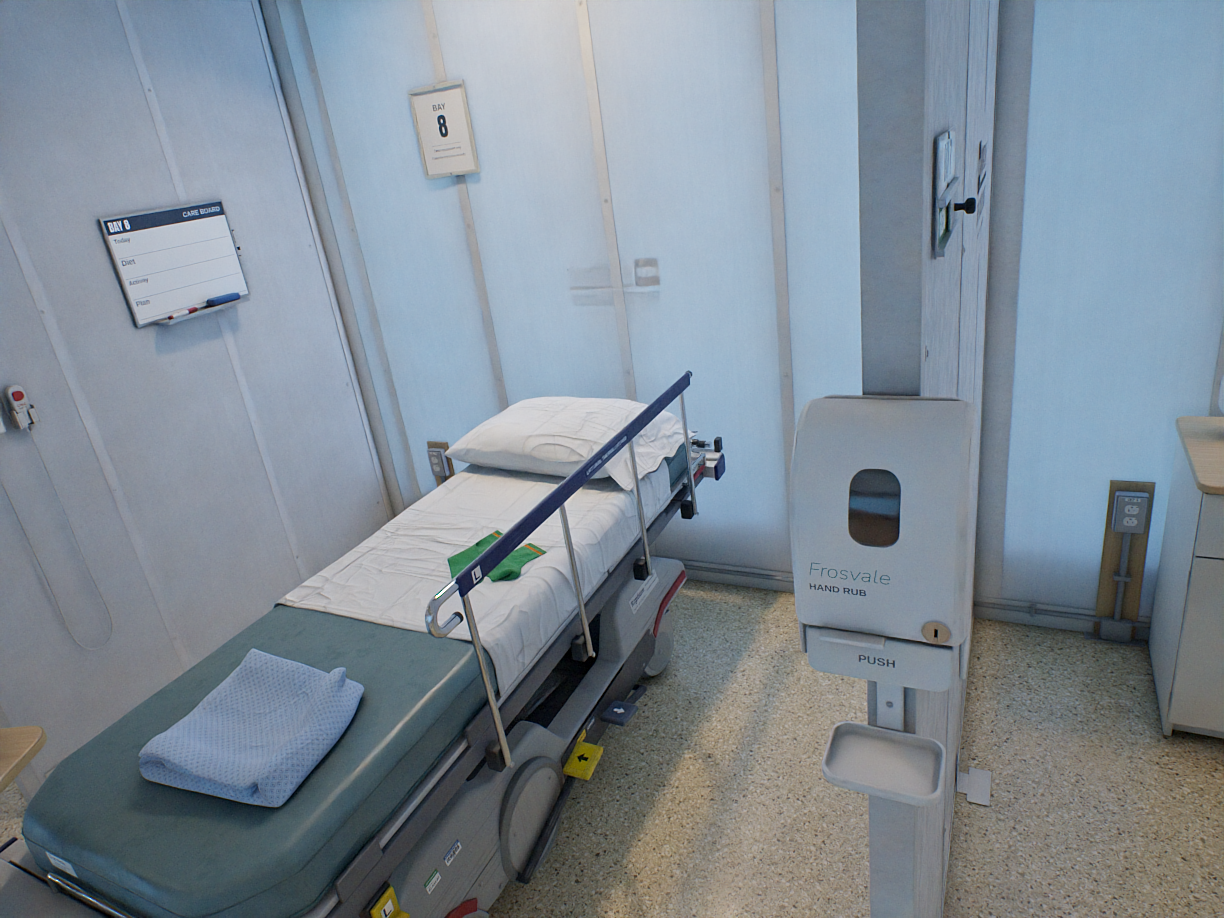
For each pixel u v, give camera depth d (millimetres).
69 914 1332
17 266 2337
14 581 2374
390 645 1713
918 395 752
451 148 2886
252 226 3044
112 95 2553
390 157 3033
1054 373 2294
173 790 1389
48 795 1423
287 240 3191
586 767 1962
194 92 2804
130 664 2705
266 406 3142
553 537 2065
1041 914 1717
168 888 1203
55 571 2476
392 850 1394
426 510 2337
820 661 803
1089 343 2225
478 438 2535
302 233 3255
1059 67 2014
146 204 2671
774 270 2541
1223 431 2040
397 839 1405
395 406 3536
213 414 2937
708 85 2412
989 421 2422
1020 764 2095
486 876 1721
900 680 769
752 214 2503
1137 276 2113
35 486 2412
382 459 3707
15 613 2381
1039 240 2181
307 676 1564
